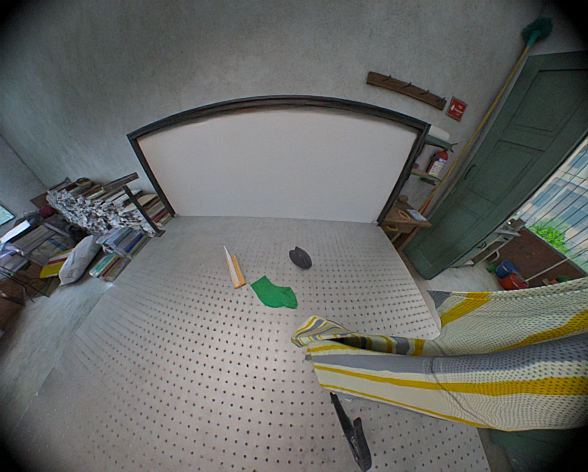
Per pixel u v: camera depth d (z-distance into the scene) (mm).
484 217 532
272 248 553
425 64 337
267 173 544
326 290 411
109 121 551
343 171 509
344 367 114
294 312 358
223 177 560
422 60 328
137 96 492
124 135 670
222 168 528
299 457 104
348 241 587
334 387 158
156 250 516
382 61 399
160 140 411
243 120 388
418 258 1194
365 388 90
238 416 159
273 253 532
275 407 179
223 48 401
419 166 809
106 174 912
